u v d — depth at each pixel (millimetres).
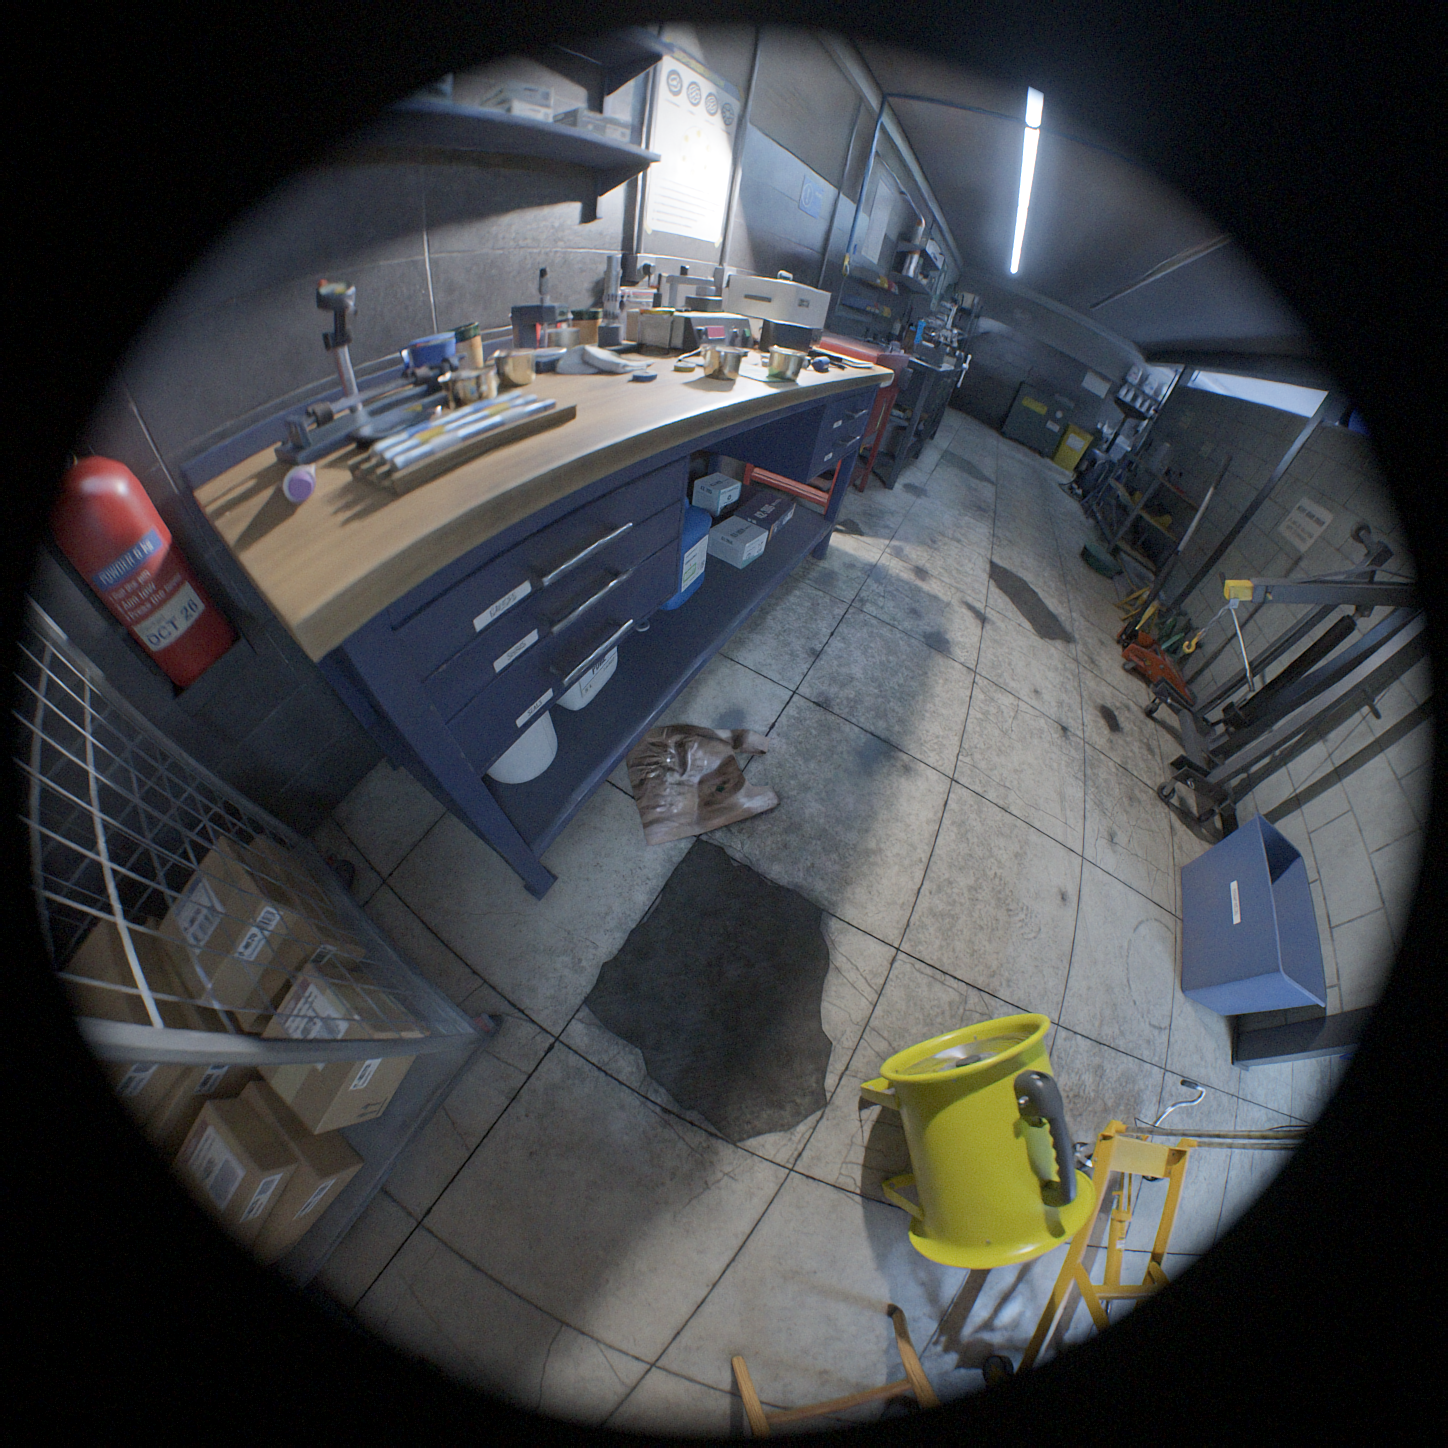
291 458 367
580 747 998
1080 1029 872
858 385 1015
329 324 408
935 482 2983
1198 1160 548
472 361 628
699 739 1247
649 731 1283
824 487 2054
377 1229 420
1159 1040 826
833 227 1362
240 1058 159
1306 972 608
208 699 450
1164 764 1555
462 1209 511
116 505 211
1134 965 985
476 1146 610
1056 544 2815
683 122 544
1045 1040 859
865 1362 353
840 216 1361
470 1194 538
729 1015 880
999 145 909
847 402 1111
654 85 399
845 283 1838
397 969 653
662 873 1054
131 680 370
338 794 981
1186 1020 856
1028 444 5148
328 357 449
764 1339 404
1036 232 1846
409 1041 405
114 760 363
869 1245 556
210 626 427
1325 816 794
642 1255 522
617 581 578
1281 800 1057
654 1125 711
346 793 1009
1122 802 1377
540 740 878
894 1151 701
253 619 585
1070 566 2613
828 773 1284
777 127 722
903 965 978
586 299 835
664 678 1148
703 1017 871
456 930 886
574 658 649
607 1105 723
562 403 512
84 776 305
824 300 1072
